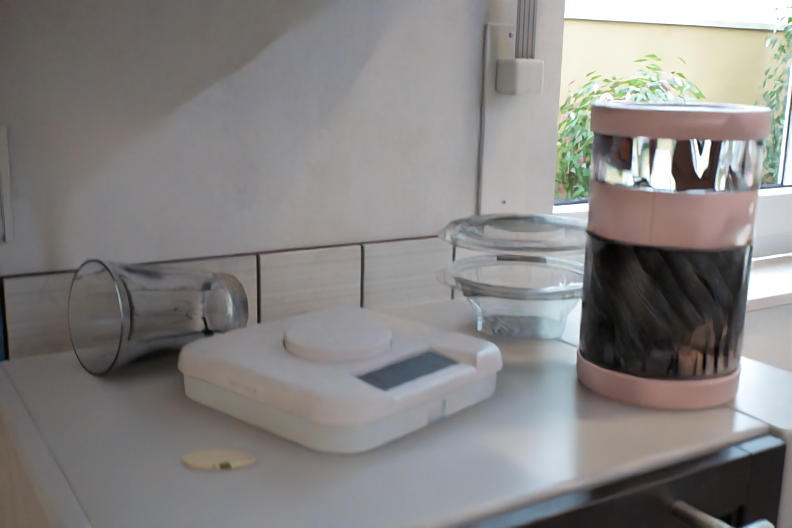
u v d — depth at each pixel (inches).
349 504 16.02
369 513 15.72
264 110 29.93
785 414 20.67
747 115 19.42
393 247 33.14
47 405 20.24
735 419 20.31
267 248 30.99
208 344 21.10
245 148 29.85
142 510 15.65
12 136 26.10
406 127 32.90
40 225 26.99
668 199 19.77
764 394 21.91
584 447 18.64
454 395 20.12
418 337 22.00
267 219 30.77
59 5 26.05
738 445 19.30
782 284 47.43
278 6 29.46
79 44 26.54
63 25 26.21
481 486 16.82
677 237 19.89
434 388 19.44
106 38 26.90
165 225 28.97
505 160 35.24
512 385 22.16
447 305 29.35
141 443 18.36
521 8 33.11
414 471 17.38
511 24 34.17
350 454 18.06
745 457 18.83
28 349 27.12
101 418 19.58
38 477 16.83
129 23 27.15
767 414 20.64
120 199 28.07
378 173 32.67
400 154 32.99
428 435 19.07
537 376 22.84
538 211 36.94
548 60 35.65
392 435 18.69
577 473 17.44
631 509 17.26
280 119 30.29
